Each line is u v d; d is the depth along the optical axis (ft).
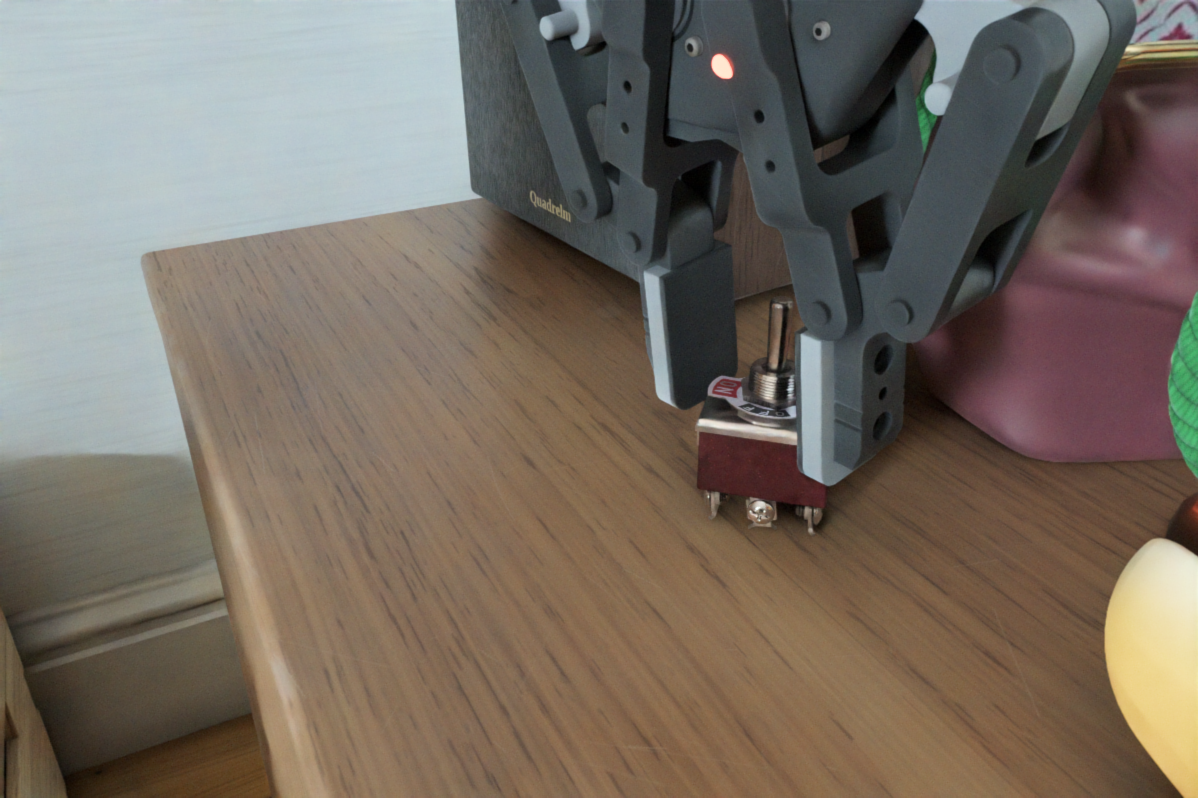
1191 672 0.500
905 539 0.819
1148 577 0.532
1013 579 0.773
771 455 0.795
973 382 0.904
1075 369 0.870
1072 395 0.885
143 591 2.917
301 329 1.198
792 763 0.626
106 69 2.383
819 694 0.675
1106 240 0.791
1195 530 0.563
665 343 0.813
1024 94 0.494
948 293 0.581
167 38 2.411
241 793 2.937
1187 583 0.515
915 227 0.575
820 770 0.621
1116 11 0.509
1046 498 0.864
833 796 0.605
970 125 0.523
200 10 2.418
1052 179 0.576
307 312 1.241
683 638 0.725
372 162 2.736
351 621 0.749
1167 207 0.761
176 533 2.924
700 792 0.609
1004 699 0.668
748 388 0.804
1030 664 0.695
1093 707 0.661
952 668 0.694
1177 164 0.716
